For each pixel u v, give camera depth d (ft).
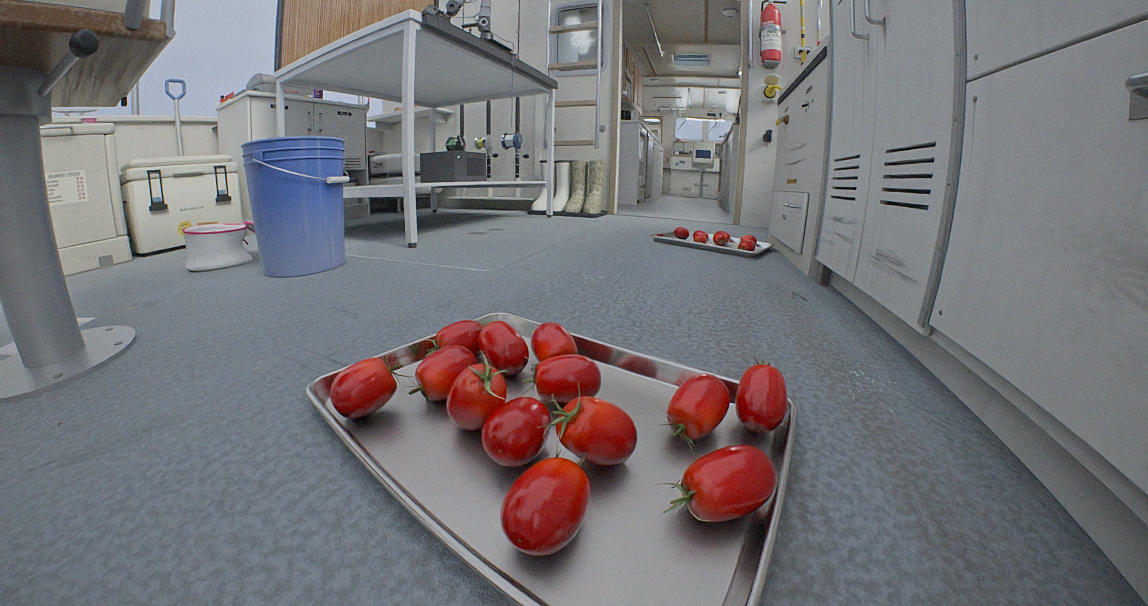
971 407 1.021
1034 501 0.553
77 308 1.722
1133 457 0.289
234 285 2.509
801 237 3.431
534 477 0.706
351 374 1.057
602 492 0.872
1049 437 0.615
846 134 2.322
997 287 0.848
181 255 3.798
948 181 1.143
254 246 4.345
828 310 2.255
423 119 9.779
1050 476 0.571
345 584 0.558
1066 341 0.542
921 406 1.106
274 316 1.920
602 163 7.816
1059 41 0.485
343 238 3.241
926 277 1.309
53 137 2.216
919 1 1.162
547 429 0.967
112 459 0.660
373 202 10.628
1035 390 0.627
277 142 2.416
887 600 0.475
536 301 2.363
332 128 6.662
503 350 1.372
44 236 0.916
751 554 0.619
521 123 8.814
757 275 3.185
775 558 0.638
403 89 3.588
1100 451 0.376
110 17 0.744
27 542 0.320
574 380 1.183
